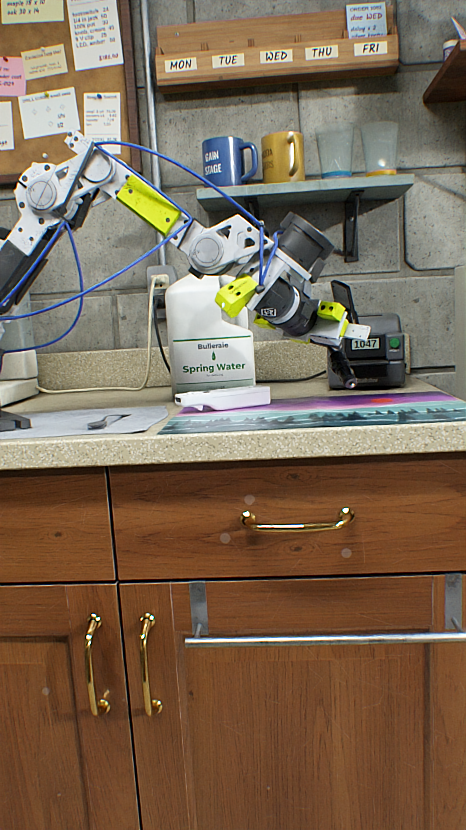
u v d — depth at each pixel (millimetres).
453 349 1345
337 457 814
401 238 1323
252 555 842
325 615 848
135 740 897
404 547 826
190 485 833
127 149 1315
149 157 1330
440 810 880
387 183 1160
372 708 865
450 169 1295
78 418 985
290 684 868
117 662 880
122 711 891
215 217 1338
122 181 841
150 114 1285
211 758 896
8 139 1327
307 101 1290
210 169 1215
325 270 1339
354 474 815
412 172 1301
